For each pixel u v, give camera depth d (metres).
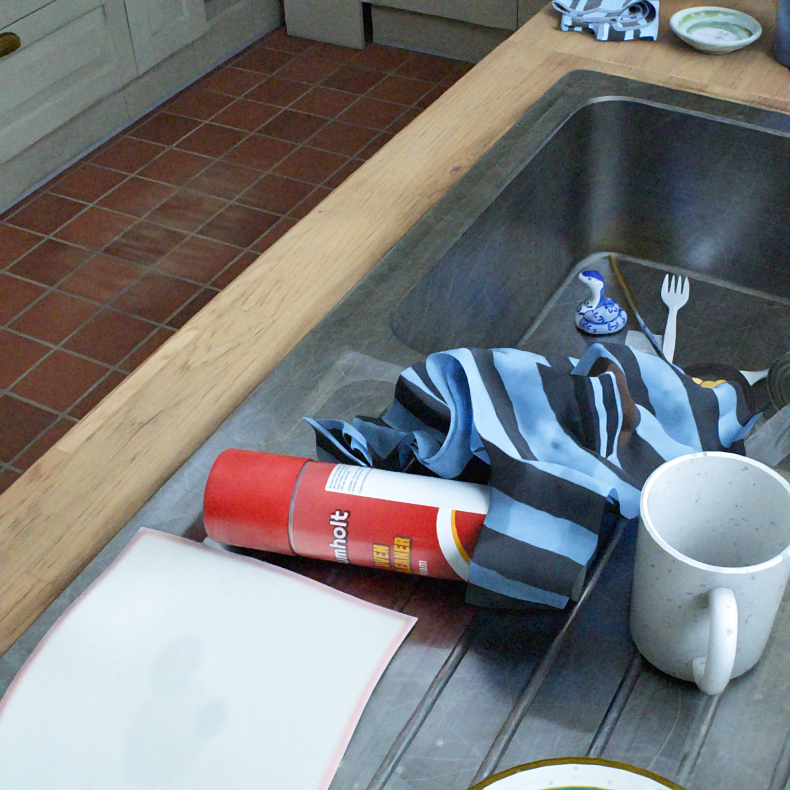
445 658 0.605
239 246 2.507
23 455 2.013
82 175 2.744
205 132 2.900
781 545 0.579
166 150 2.832
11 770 0.546
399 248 0.877
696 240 1.130
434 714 0.579
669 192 1.113
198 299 2.361
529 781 0.531
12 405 2.113
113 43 2.697
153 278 2.418
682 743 0.567
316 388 0.758
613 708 0.579
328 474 0.624
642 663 0.601
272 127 2.917
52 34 2.514
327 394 0.761
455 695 0.588
